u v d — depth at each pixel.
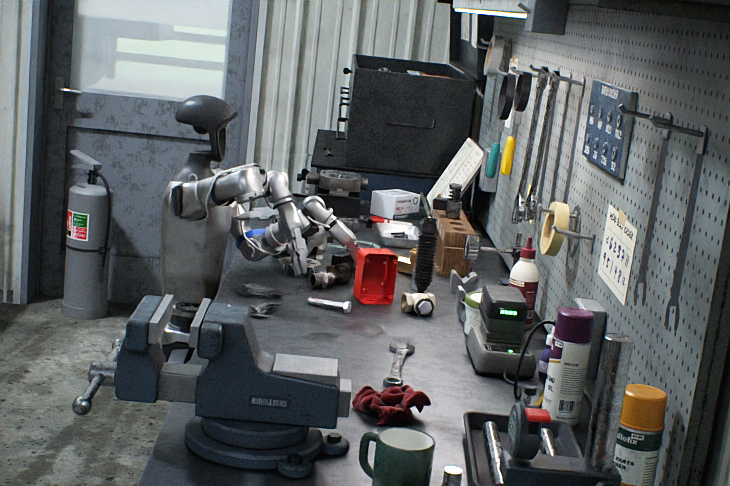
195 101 2.532
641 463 1.495
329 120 5.107
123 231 5.387
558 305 2.320
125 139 5.284
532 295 2.452
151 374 1.622
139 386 1.626
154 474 1.545
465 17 4.577
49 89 5.208
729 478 1.396
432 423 1.852
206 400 1.628
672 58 1.695
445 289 2.751
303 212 2.657
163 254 2.557
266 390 1.626
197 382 1.625
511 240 2.971
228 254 5.410
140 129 5.261
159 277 5.430
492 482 1.603
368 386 1.909
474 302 2.341
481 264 3.069
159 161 5.312
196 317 1.612
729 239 1.408
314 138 5.129
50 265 5.404
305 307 2.456
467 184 3.406
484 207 3.529
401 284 2.752
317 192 3.669
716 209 1.440
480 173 3.380
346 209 3.480
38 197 5.281
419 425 1.837
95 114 5.240
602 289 1.977
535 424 1.176
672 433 1.523
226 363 1.615
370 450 1.712
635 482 1.501
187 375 1.639
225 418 1.636
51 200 5.330
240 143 5.286
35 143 5.125
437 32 5.029
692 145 1.562
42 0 4.982
